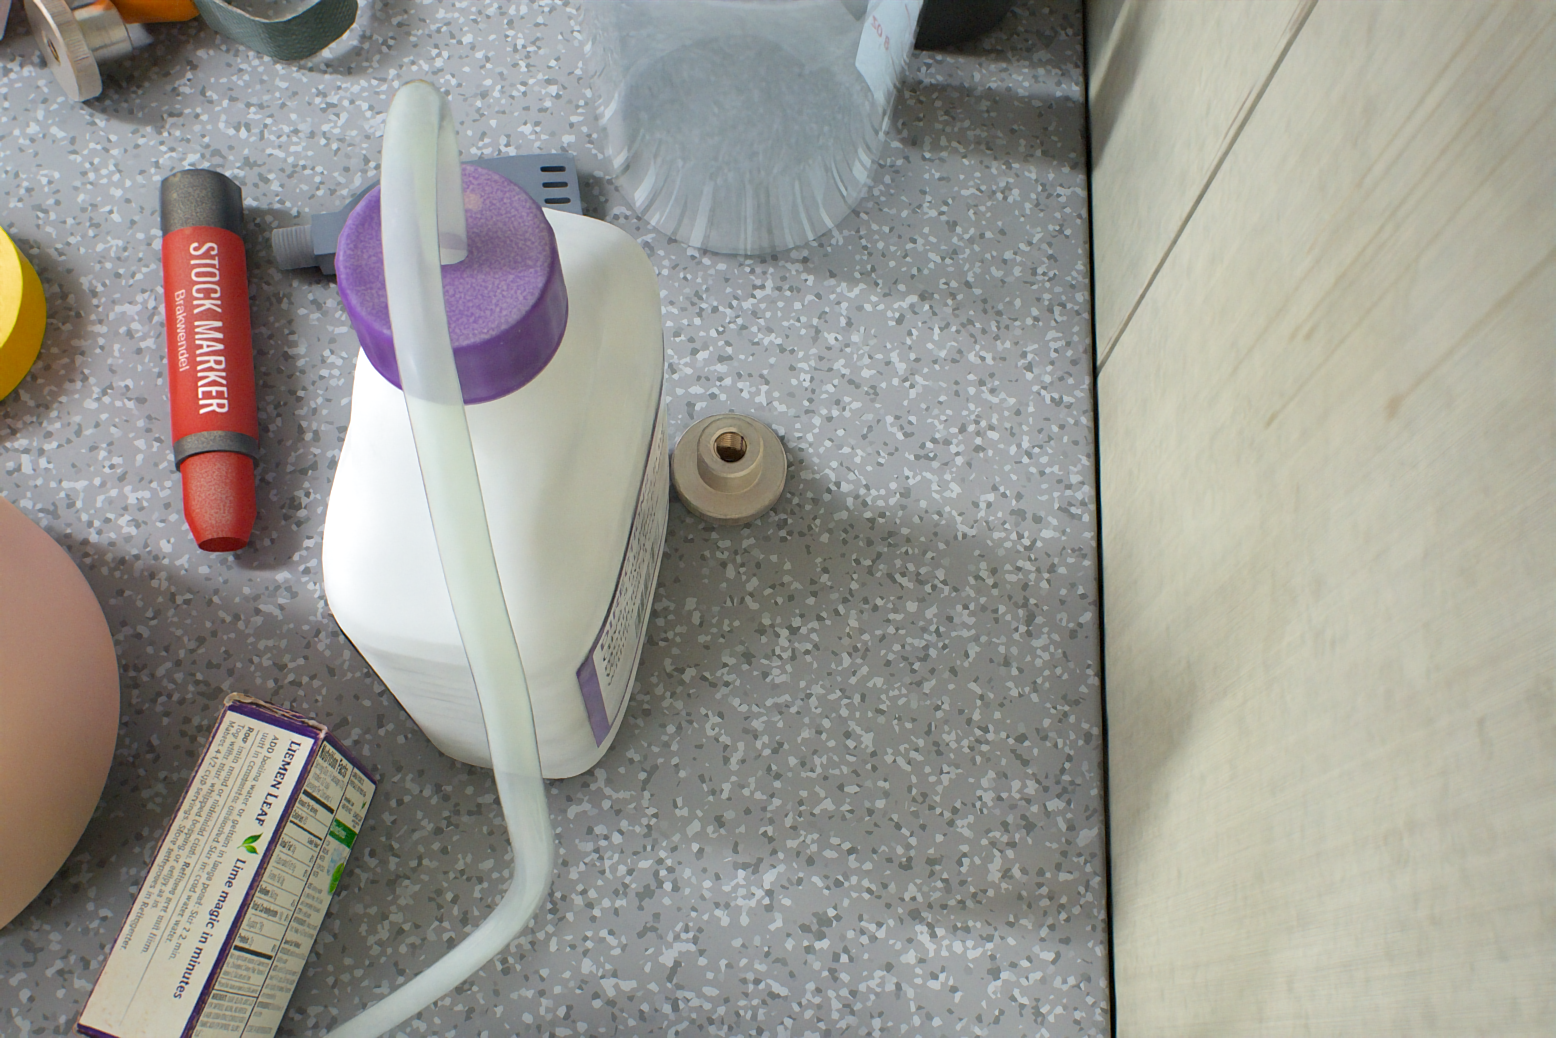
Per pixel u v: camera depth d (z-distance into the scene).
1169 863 0.407
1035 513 0.496
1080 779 0.469
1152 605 0.437
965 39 0.549
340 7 0.524
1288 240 0.345
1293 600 0.330
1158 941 0.413
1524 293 0.241
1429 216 0.275
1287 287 0.344
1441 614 0.262
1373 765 0.286
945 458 0.501
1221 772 0.370
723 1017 0.441
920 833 0.461
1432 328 0.272
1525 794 0.232
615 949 0.445
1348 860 0.295
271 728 0.389
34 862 0.406
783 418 0.502
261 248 0.511
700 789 0.461
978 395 0.508
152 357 0.496
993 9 0.539
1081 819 0.465
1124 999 0.443
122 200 0.514
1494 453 0.247
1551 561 0.229
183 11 0.523
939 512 0.494
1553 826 0.224
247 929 0.379
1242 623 0.361
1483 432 0.251
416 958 0.441
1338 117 0.320
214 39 0.536
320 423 0.492
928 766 0.468
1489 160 0.255
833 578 0.485
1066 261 0.527
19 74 0.527
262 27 0.514
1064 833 0.463
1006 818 0.464
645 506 0.390
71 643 0.405
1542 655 0.230
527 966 0.442
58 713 0.394
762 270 0.519
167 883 0.374
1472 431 0.255
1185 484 0.412
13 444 0.484
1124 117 0.501
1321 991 0.304
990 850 0.460
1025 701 0.476
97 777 0.423
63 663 0.397
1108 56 0.528
